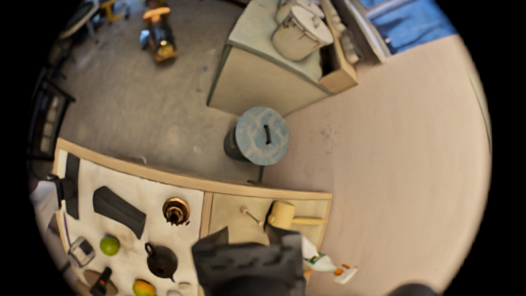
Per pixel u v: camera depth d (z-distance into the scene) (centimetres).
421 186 24.1
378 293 19.8
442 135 18.2
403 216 27.3
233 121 123.4
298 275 10.2
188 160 104.6
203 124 111.8
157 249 24.6
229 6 130.0
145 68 88.4
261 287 6.5
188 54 107.1
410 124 30.7
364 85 50.9
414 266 14.6
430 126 22.8
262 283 7.1
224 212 36.5
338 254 44.7
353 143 54.5
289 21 37.8
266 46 50.3
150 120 92.1
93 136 64.9
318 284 45.0
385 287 19.2
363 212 42.5
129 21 69.5
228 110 116.1
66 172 13.8
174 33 99.3
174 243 29.2
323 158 69.3
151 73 91.6
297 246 11.2
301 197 48.6
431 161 21.9
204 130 111.9
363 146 49.6
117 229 21.9
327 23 55.3
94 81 61.1
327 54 72.0
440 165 18.4
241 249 9.4
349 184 52.2
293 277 8.3
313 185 71.2
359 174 48.9
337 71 50.4
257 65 58.9
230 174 118.6
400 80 33.3
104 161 22.8
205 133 112.1
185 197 32.5
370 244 34.5
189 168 104.4
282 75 63.4
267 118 83.2
